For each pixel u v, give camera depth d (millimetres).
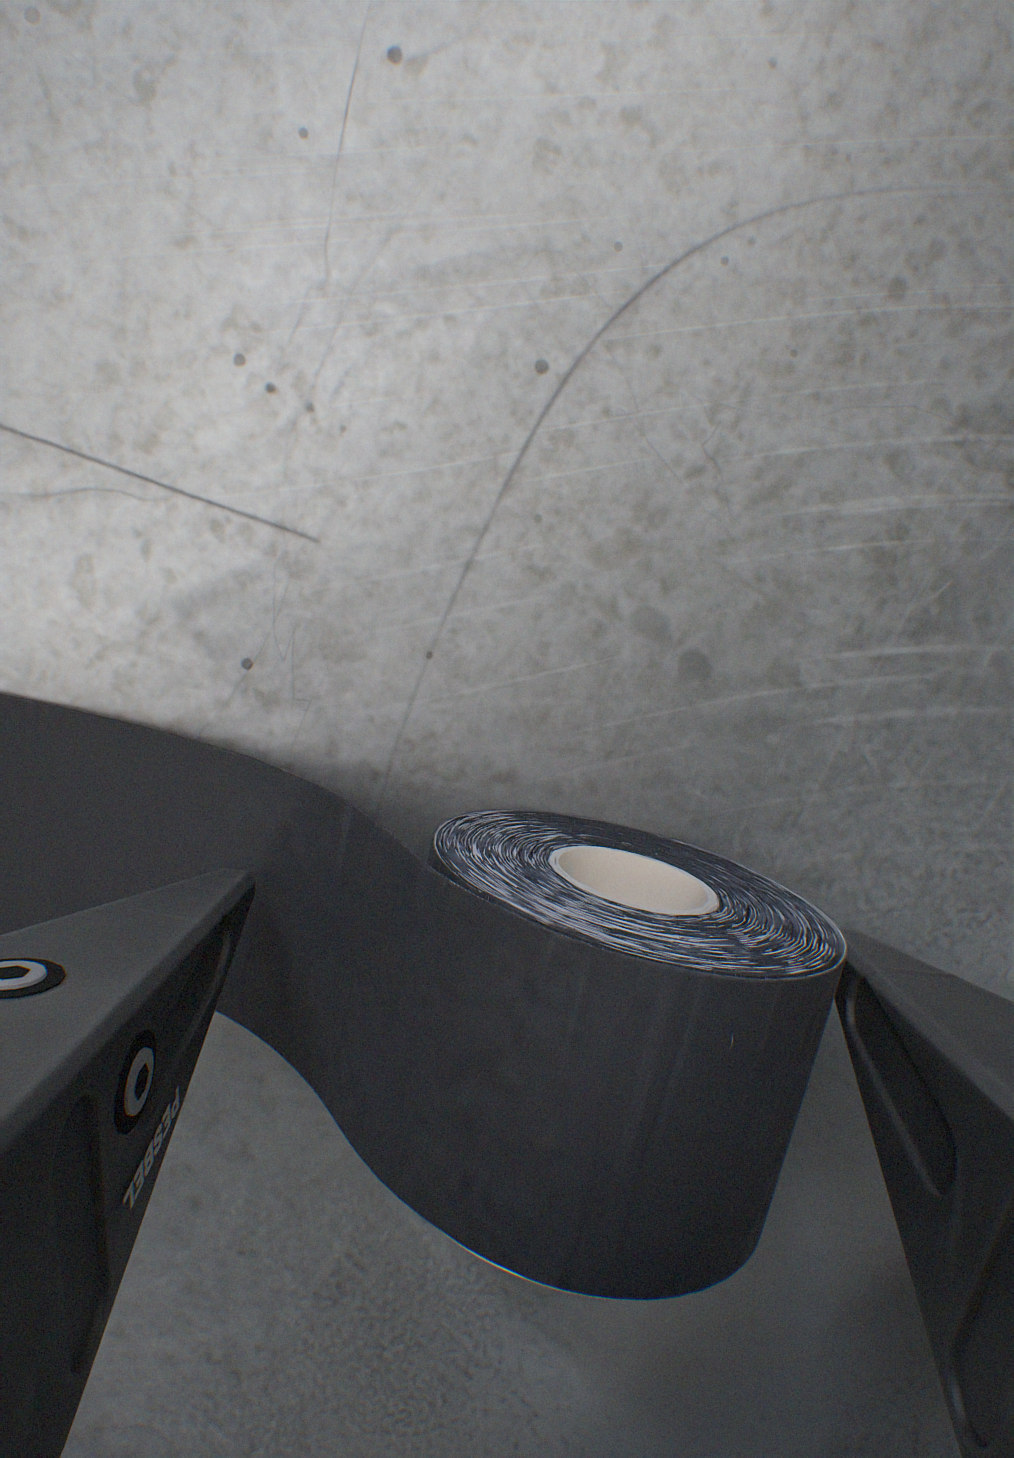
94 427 113
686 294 114
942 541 121
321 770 122
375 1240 134
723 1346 139
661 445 117
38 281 110
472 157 110
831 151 112
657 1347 139
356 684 120
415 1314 136
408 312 113
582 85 110
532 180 111
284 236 111
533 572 119
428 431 115
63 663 118
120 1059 70
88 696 119
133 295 111
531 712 122
